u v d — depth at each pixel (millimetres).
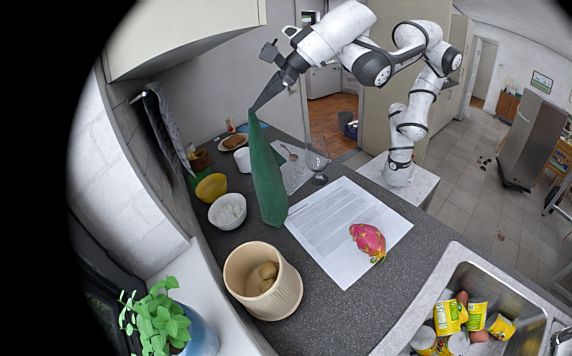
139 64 152
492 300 483
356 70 383
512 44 2766
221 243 542
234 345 230
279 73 373
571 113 2401
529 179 1786
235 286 361
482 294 508
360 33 330
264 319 370
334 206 667
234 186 738
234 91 1059
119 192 186
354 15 287
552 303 332
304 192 715
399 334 371
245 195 701
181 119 868
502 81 3572
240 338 242
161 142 378
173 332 118
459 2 2088
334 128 3072
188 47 259
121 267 183
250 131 429
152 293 157
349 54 375
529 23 1460
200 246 378
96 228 147
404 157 884
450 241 556
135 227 231
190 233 397
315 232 590
